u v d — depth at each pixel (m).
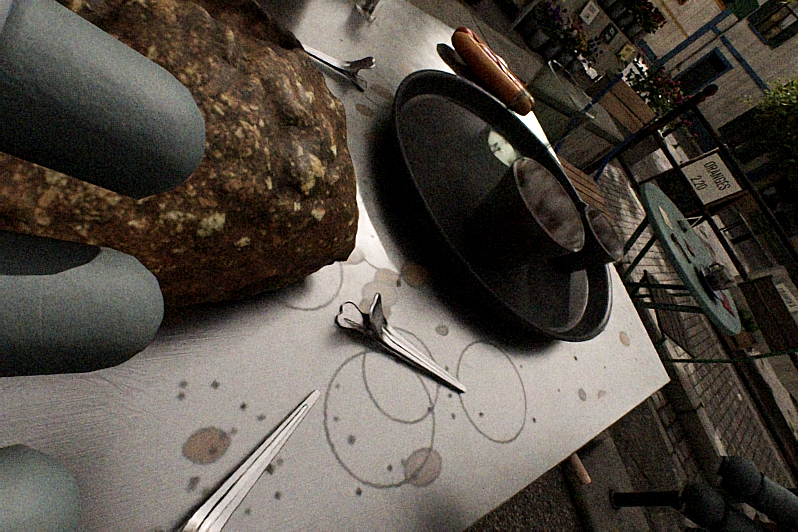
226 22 0.138
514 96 0.487
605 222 0.375
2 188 0.086
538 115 2.135
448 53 0.482
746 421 2.780
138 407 0.135
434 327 0.243
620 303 0.448
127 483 0.123
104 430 0.126
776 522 0.159
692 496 0.146
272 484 0.149
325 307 0.202
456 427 0.217
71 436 0.120
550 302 0.337
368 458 0.178
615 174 3.671
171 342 0.151
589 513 1.359
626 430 1.873
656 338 2.445
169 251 0.114
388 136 0.310
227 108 0.115
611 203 3.101
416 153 0.315
